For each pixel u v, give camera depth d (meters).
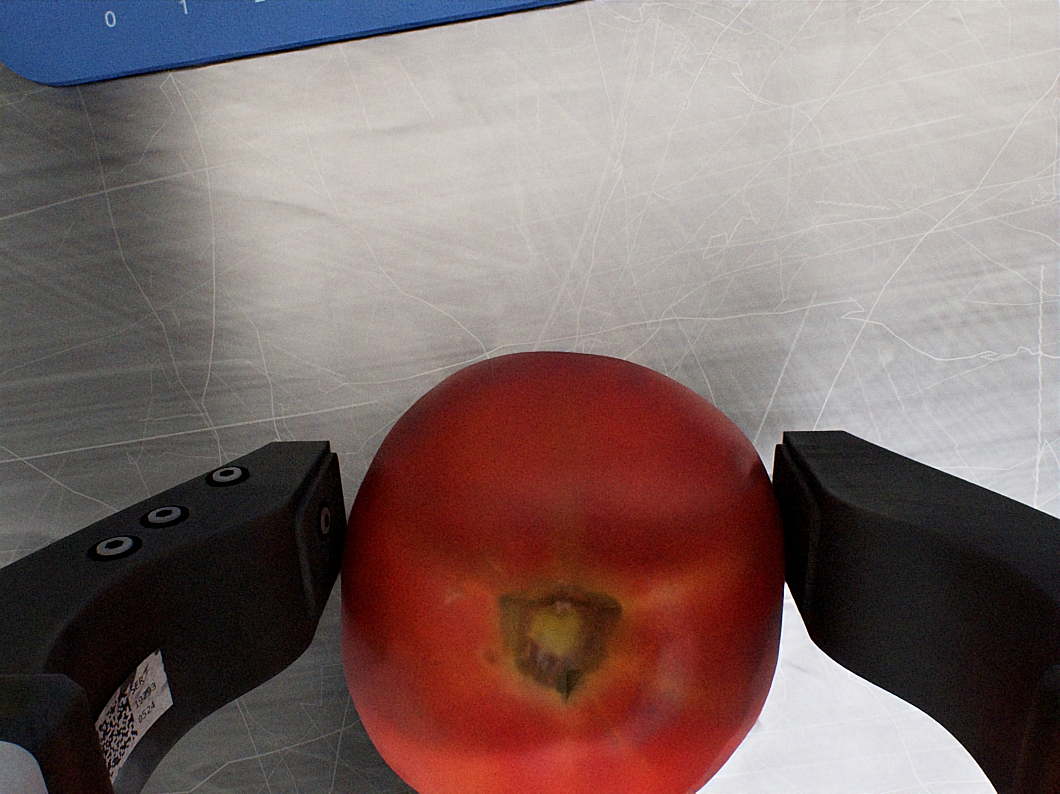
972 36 0.146
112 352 0.153
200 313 0.152
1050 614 0.078
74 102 0.150
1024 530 0.090
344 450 0.153
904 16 0.146
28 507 0.155
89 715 0.058
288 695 0.157
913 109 0.147
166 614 0.094
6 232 0.152
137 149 0.150
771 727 0.156
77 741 0.057
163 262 0.152
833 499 0.100
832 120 0.147
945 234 0.149
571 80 0.148
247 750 0.158
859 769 0.156
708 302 0.150
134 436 0.154
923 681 0.097
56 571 0.089
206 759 0.158
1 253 0.152
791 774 0.156
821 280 0.150
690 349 0.151
